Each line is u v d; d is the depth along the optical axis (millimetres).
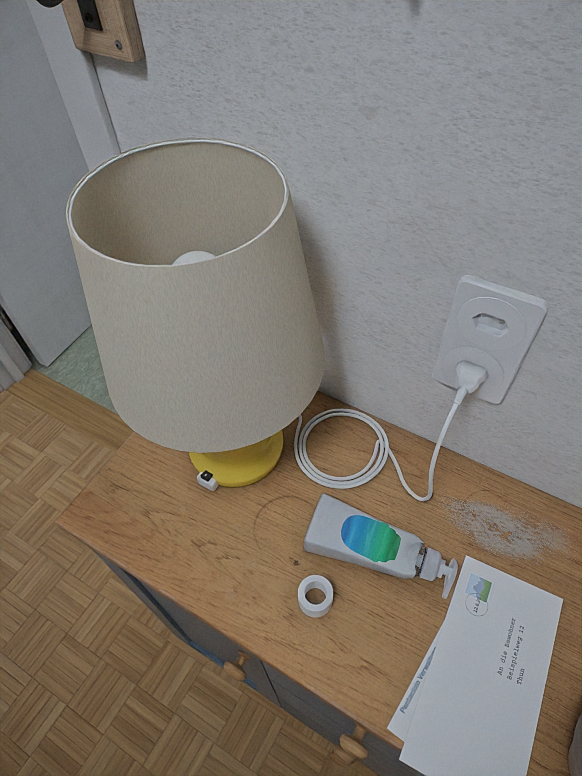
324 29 416
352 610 604
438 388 656
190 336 409
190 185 515
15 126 1481
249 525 669
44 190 1641
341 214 539
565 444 611
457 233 486
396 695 552
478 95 393
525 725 533
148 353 427
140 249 552
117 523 675
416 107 423
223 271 379
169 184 508
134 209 510
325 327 685
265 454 688
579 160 389
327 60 433
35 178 1597
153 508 686
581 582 616
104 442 1735
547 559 633
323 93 455
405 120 435
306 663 573
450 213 475
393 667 568
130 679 1317
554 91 366
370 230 535
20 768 1213
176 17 475
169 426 489
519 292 495
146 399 472
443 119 419
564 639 580
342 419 761
